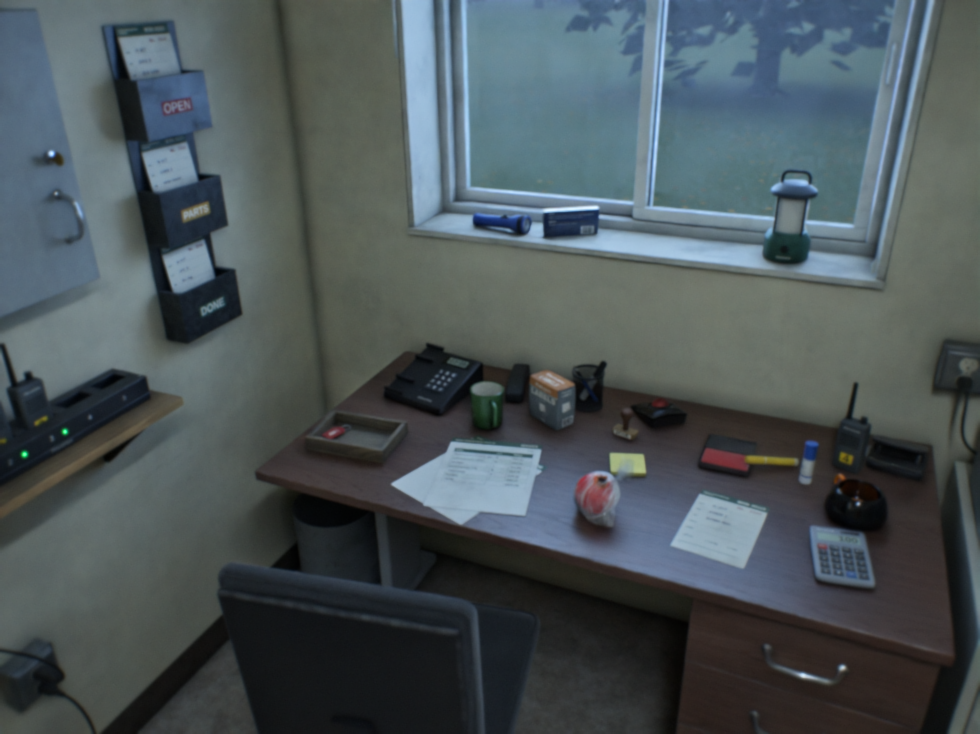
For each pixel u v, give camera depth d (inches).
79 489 69.71
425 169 87.20
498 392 77.92
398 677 49.35
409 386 82.96
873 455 70.76
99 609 74.02
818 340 74.25
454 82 87.52
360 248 91.22
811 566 58.66
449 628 46.37
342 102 84.55
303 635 49.53
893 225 67.75
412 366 85.45
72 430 61.15
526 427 77.41
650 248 78.95
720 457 71.03
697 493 67.13
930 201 65.90
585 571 96.97
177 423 79.33
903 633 52.60
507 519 64.36
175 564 82.38
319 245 93.44
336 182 88.93
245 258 84.55
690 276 76.76
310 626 48.90
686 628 92.89
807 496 66.48
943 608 54.59
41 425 59.79
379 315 94.00
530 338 86.85
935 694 63.98
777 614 54.93
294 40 83.90
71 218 60.67
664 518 64.13
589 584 97.55
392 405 81.85
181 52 72.14
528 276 83.89
